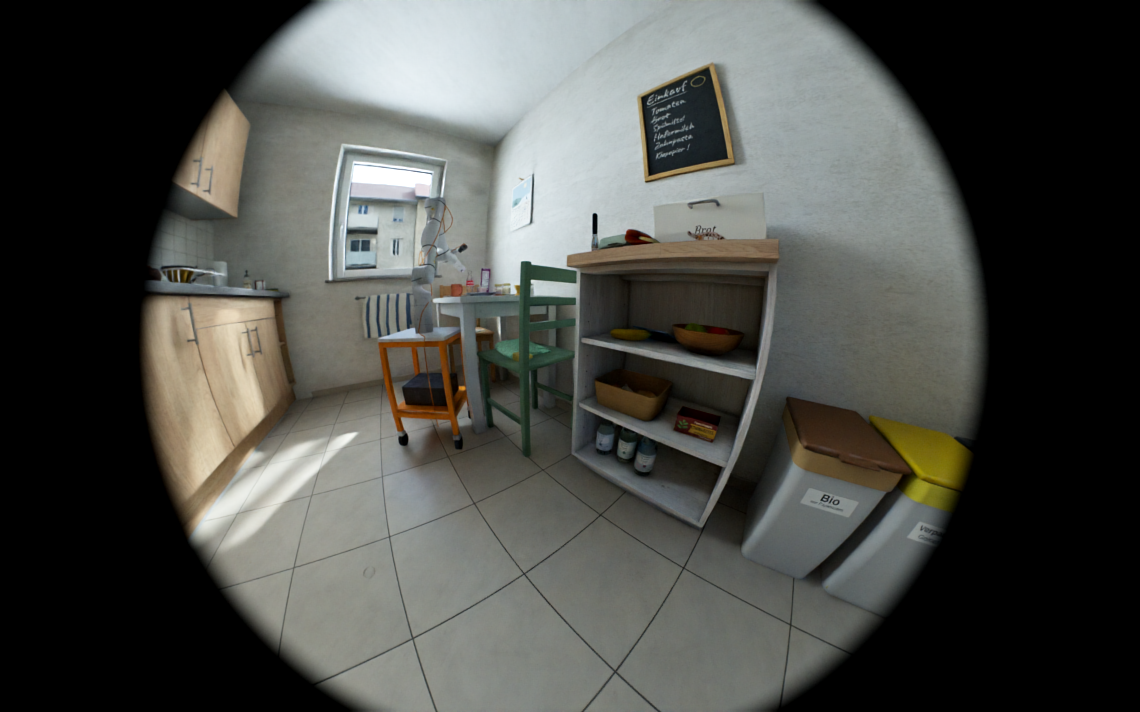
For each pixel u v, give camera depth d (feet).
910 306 0.725
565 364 4.592
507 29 1.923
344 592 0.765
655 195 2.644
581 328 2.594
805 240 1.426
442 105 3.672
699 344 1.722
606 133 2.942
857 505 0.629
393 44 1.639
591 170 3.360
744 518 1.684
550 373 4.628
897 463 0.484
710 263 1.419
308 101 1.911
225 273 1.777
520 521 1.998
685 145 2.091
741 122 1.502
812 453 0.917
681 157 2.188
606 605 1.096
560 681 0.555
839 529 0.688
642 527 1.884
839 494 0.741
